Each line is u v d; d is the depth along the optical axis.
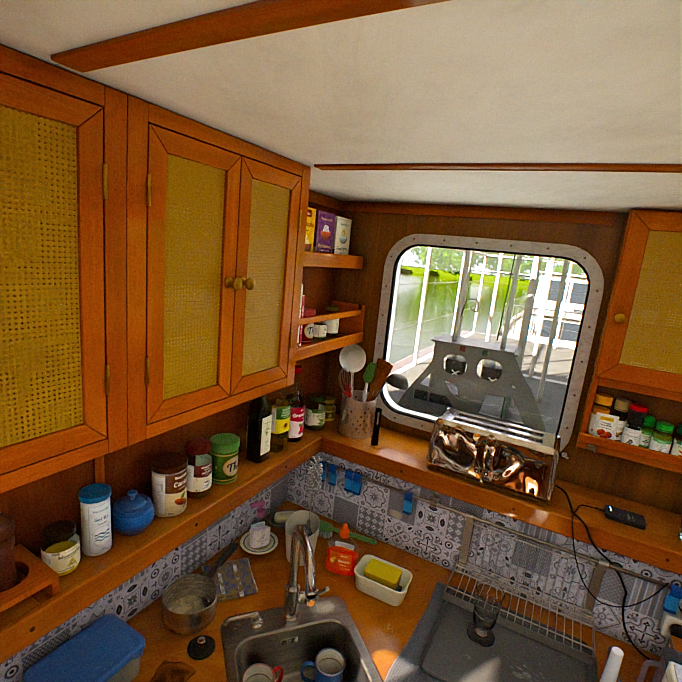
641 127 0.557
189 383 0.855
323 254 1.417
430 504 1.398
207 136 0.772
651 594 1.151
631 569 1.168
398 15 0.361
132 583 1.112
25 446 0.593
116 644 0.959
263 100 0.611
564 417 1.408
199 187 0.787
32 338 0.583
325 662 1.167
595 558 1.210
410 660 1.086
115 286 0.670
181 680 0.977
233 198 0.857
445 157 0.837
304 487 1.695
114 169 0.633
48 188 0.566
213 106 0.659
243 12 0.369
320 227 1.459
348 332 1.746
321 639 1.192
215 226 0.839
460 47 0.404
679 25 0.327
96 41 0.463
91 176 0.606
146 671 0.990
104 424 0.697
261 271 0.987
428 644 1.128
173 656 1.035
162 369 0.781
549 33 0.362
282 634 1.142
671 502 1.294
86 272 0.626
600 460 1.376
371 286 1.688
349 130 0.720
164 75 0.548
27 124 0.531
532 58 0.409
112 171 0.631
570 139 0.642
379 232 1.641
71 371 0.640
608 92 0.464
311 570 0.960
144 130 0.663
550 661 1.113
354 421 1.601
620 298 1.192
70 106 0.563
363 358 1.733
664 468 1.210
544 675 1.072
